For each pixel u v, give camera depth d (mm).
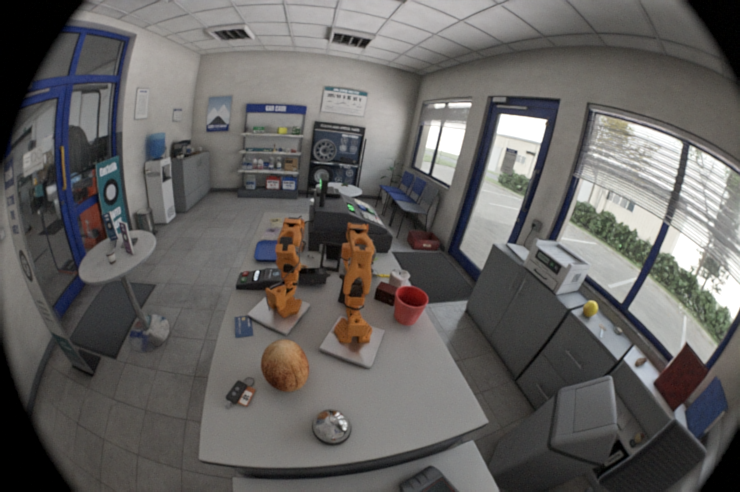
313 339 636
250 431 360
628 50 673
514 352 1646
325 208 1020
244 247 2594
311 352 595
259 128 3662
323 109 4006
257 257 911
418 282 2678
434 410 502
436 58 2919
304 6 1564
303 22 2010
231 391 415
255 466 297
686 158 563
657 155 799
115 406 601
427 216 3848
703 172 444
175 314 1474
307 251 1045
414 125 4514
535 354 1454
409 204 3730
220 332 560
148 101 1722
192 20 1251
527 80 1829
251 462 300
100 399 545
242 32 2023
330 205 1065
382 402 506
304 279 808
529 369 1474
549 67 1519
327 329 681
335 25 2137
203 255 2259
